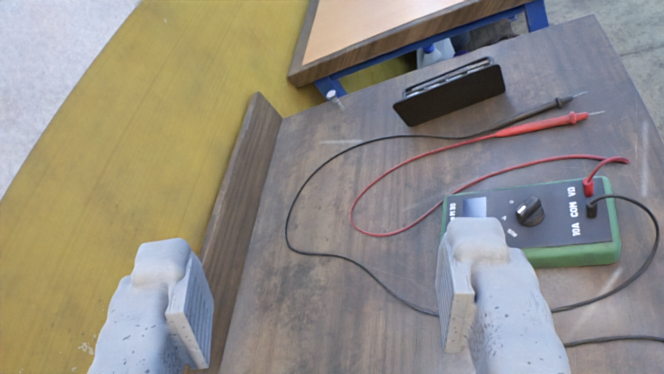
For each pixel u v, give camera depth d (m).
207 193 0.621
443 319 0.170
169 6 0.620
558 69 0.512
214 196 0.633
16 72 0.386
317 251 0.558
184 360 0.160
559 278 0.371
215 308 0.546
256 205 0.675
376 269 0.491
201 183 0.614
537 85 0.516
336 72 0.915
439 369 0.384
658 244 0.334
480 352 0.142
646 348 0.295
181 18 0.640
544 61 0.532
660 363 0.282
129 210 0.492
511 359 0.121
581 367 0.317
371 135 0.635
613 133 0.420
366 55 0.826
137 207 0.504
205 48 0.681
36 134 0.399
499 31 1.697
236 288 0.591
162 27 0.599
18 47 0.391
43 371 0.352
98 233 0.447
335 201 0.594
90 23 0.482
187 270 0.167
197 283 0.173
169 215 0.547
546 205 0.378
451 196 0.444
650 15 1.490
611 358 0.307
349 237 0.542
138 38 0.553
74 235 0.420
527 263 0.160
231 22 0.762
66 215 0.416
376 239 0.517
